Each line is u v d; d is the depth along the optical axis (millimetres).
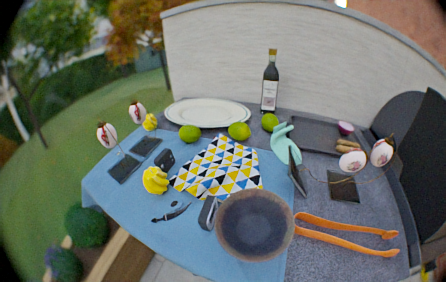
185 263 175
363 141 418
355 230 183
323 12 317
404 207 169
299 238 205
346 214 223
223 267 173
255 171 313
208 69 629
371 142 396
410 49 193
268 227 215
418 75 224
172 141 435
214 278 160
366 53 334
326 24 343
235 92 663
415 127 175
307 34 399
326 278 135
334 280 128
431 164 109
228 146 408
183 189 287
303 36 411
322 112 570
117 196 267
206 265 175
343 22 307
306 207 253
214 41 534
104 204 242
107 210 234
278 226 201
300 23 382
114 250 488
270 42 472
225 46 537
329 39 376
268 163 355
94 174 313
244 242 196
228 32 493
